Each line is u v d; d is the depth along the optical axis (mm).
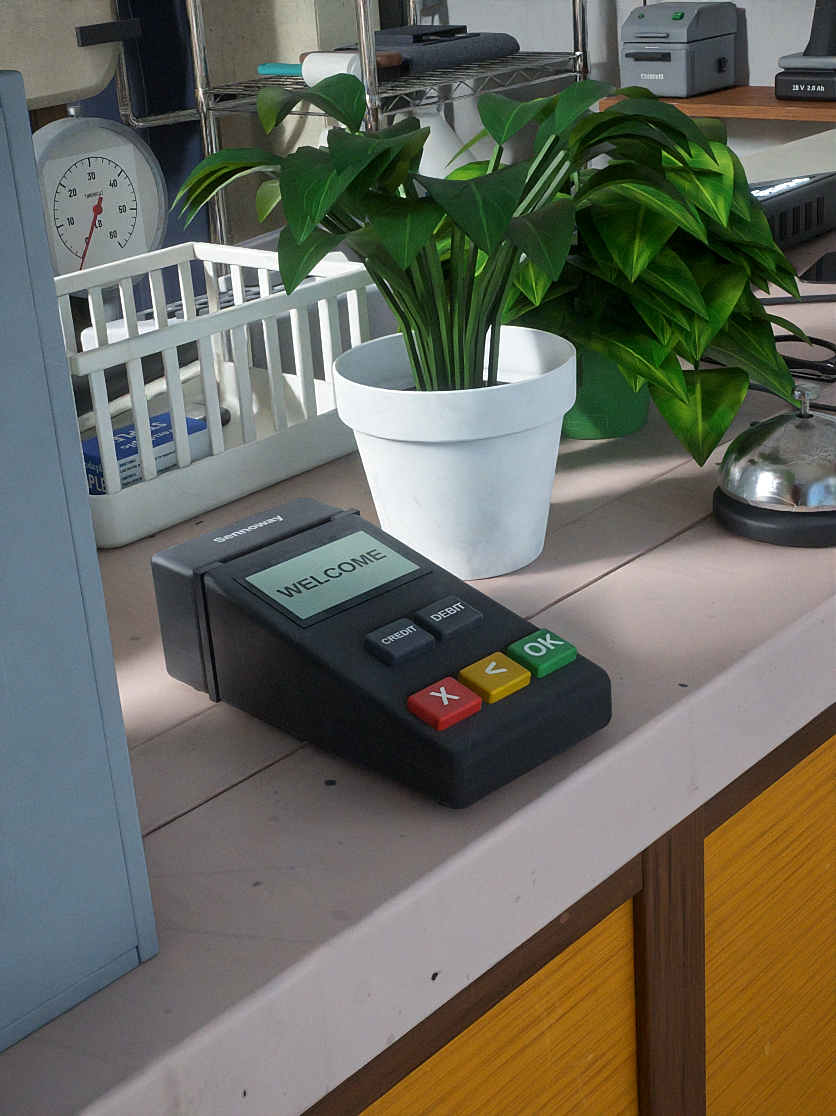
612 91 748
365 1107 571
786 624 687
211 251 987
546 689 588
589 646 681
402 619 608
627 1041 712
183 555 649
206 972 495
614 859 614
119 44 2745
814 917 828
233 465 861
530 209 721
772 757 745
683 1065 738
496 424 708
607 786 600
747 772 730
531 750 578
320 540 659
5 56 2539
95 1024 476
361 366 782
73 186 2489
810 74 2473
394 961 527
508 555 751
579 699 591
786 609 701
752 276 888
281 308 859
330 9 2976
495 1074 640
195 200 702
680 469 869
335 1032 512
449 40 2715
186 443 834
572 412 917
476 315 710
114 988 491
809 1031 853
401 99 3221
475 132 3124
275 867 545
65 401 436
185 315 1008
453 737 560
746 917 772
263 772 604
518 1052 649
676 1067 733
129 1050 464
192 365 964
